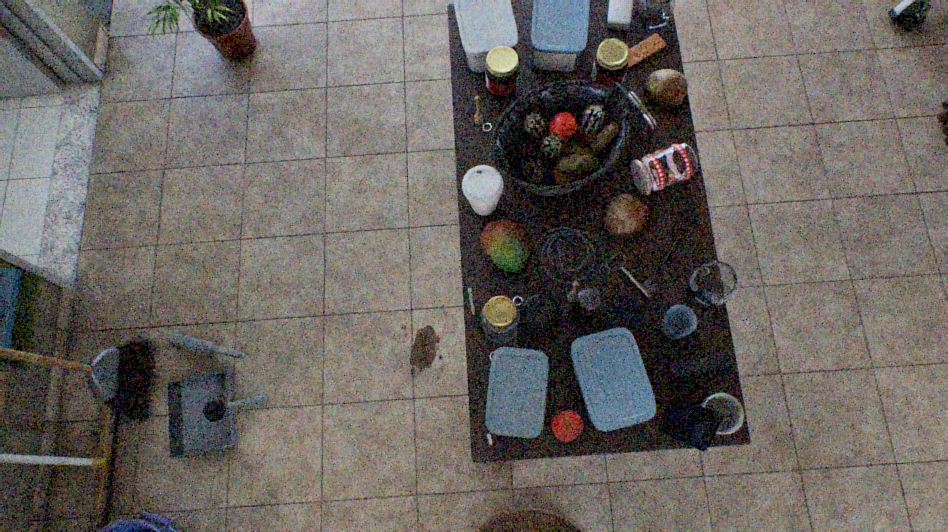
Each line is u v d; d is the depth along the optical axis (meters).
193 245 2.450
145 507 2.172
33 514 2.112
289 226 2.463
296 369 2.298
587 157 1.572
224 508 2.166
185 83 2.665
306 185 2.513
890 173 2.464
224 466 2.205
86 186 2.534
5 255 2.072
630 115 1.659
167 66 2.692
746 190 2.458
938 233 2.387
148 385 2.232
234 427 2.225
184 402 2.269
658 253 1.572
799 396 2.224
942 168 2.464
